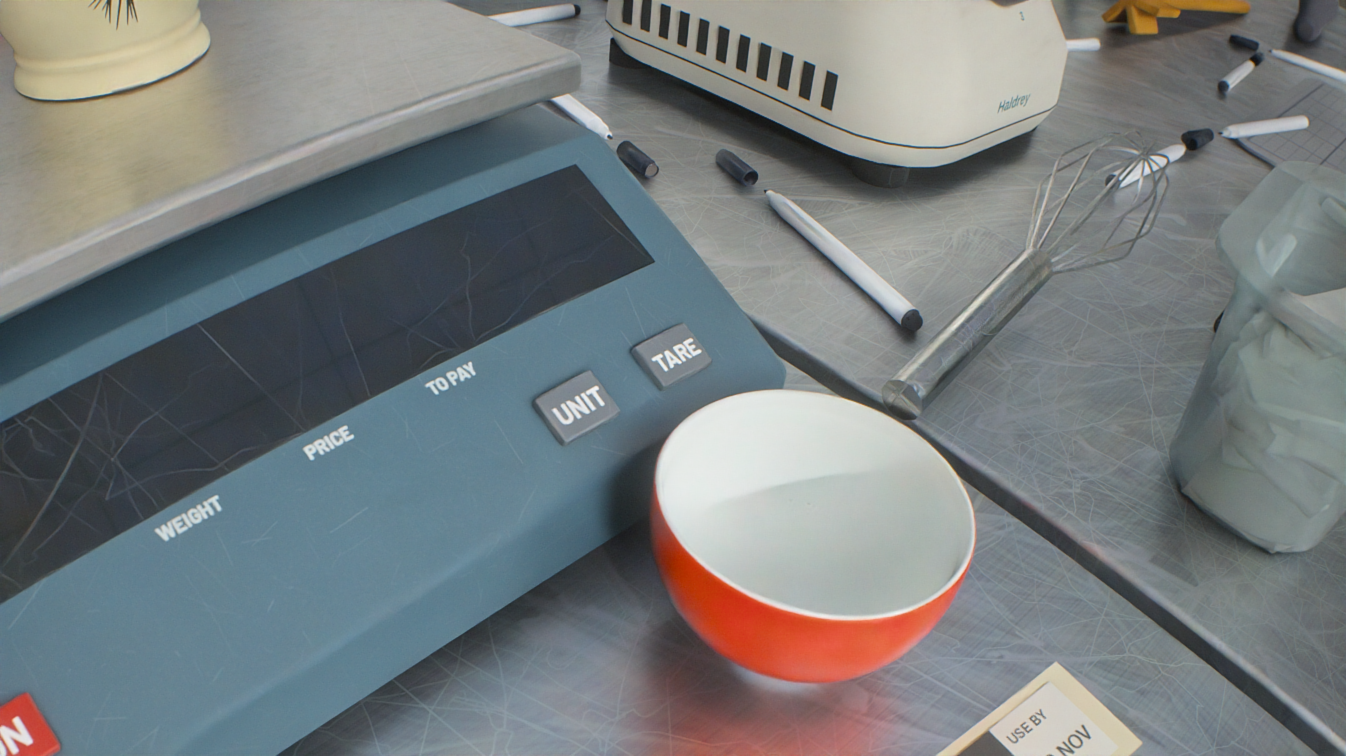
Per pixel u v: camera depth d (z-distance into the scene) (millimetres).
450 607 297
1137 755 302
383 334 299
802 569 330
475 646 323
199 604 263
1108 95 619
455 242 315
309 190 319
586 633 326
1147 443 391
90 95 311
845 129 486
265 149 283
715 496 330
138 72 312
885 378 406
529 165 333
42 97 312
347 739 302
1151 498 371
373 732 304
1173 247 492
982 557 349
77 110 307
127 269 293
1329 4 807
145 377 273
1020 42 479
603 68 583
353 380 292
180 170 277
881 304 433
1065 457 382
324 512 280
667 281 337
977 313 400
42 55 300
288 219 308
